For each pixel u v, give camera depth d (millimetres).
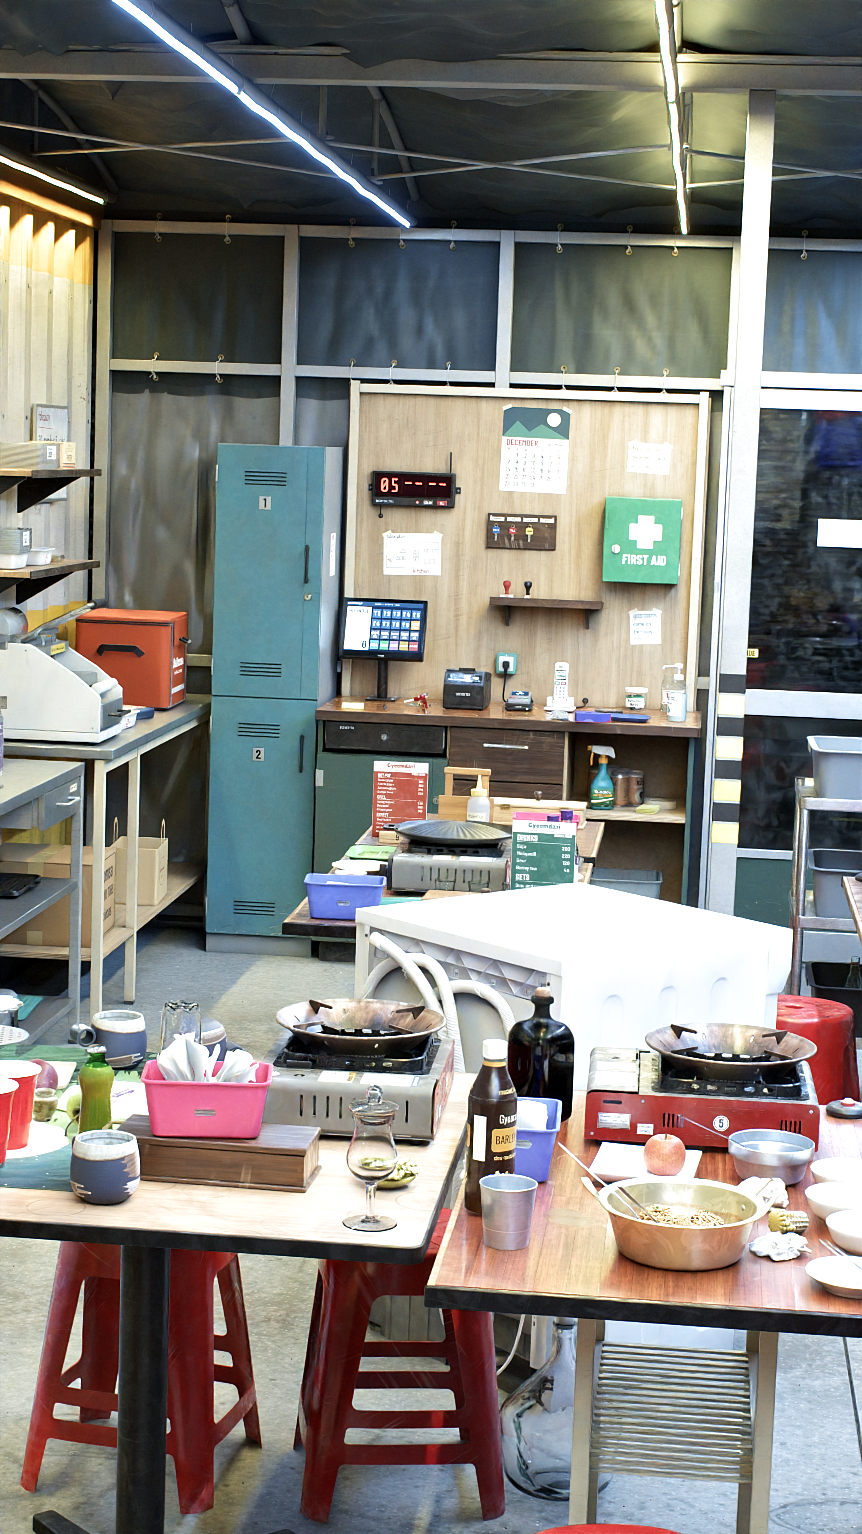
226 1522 4213
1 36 5597
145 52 5722
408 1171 3645
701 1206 3457
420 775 6787
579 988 4662
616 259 8949
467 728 8606
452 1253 3343
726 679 5763
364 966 5069
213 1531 4177
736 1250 3318
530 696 8898
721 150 8232
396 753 9183
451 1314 4539
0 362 7952
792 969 6910
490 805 6805
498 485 9015
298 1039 4038
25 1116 3676
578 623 9045
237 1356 4543
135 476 9246
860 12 5119
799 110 7553
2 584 7547
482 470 9014
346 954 8822
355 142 8327
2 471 7413
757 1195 3407
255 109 5837
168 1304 3844
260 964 8733
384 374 9035
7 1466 4410
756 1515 3447
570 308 9004
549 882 5802
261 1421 4654
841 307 8891
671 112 5642
